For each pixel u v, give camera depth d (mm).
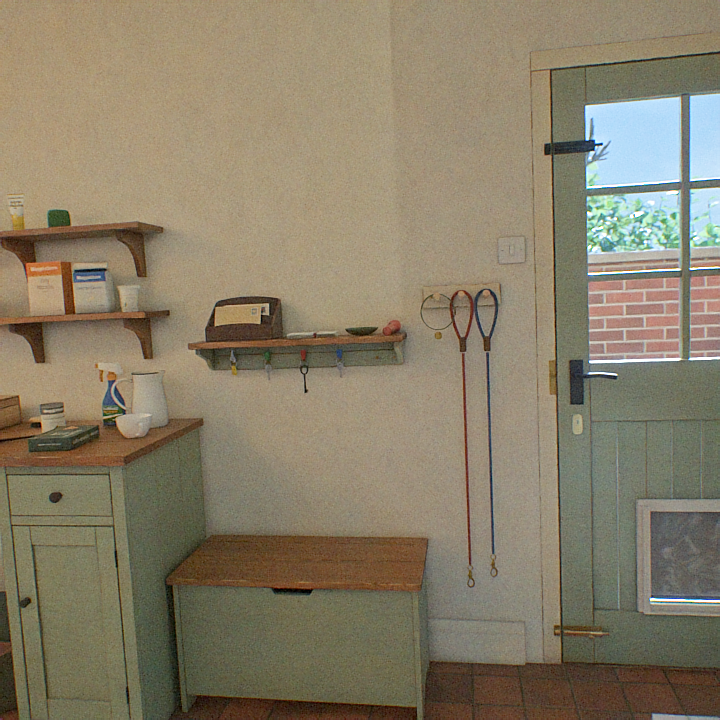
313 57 2217
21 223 2341
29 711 1988
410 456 2301
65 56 2359
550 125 2114
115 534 1880
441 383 2257
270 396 2362
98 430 2118
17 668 1979
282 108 2251
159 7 2285
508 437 2239
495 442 2248
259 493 2406
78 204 2407
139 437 2085
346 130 2224
